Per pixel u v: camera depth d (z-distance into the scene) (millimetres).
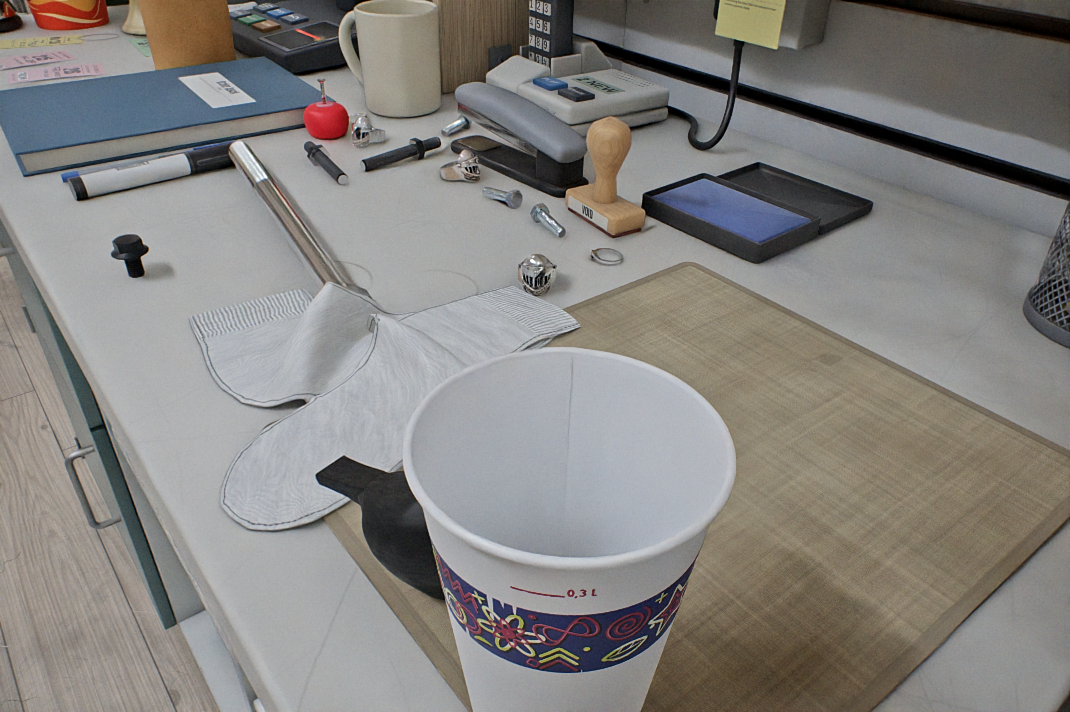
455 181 654
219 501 347
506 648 194
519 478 246
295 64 893
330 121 719
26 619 1366
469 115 686
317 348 416
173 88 787
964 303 502
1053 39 545
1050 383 432
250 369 425
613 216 562
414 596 303
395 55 748
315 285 507
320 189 635
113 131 680
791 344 453
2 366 1979
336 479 315
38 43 1006
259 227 576
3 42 1007
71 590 1418
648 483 236
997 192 608
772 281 522
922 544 329
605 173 567
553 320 462
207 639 1202
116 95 765
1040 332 474
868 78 658
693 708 267
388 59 750
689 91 812
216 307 482
